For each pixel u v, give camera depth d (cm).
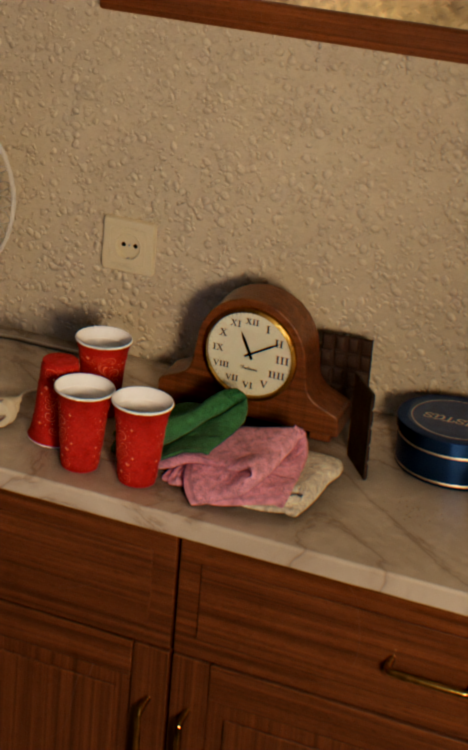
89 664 220.1
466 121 226.0
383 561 199.4
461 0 221.5
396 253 234.0
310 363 229.8
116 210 251.5
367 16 226.7
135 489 213.8
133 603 213.9
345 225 236.4
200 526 206.6
